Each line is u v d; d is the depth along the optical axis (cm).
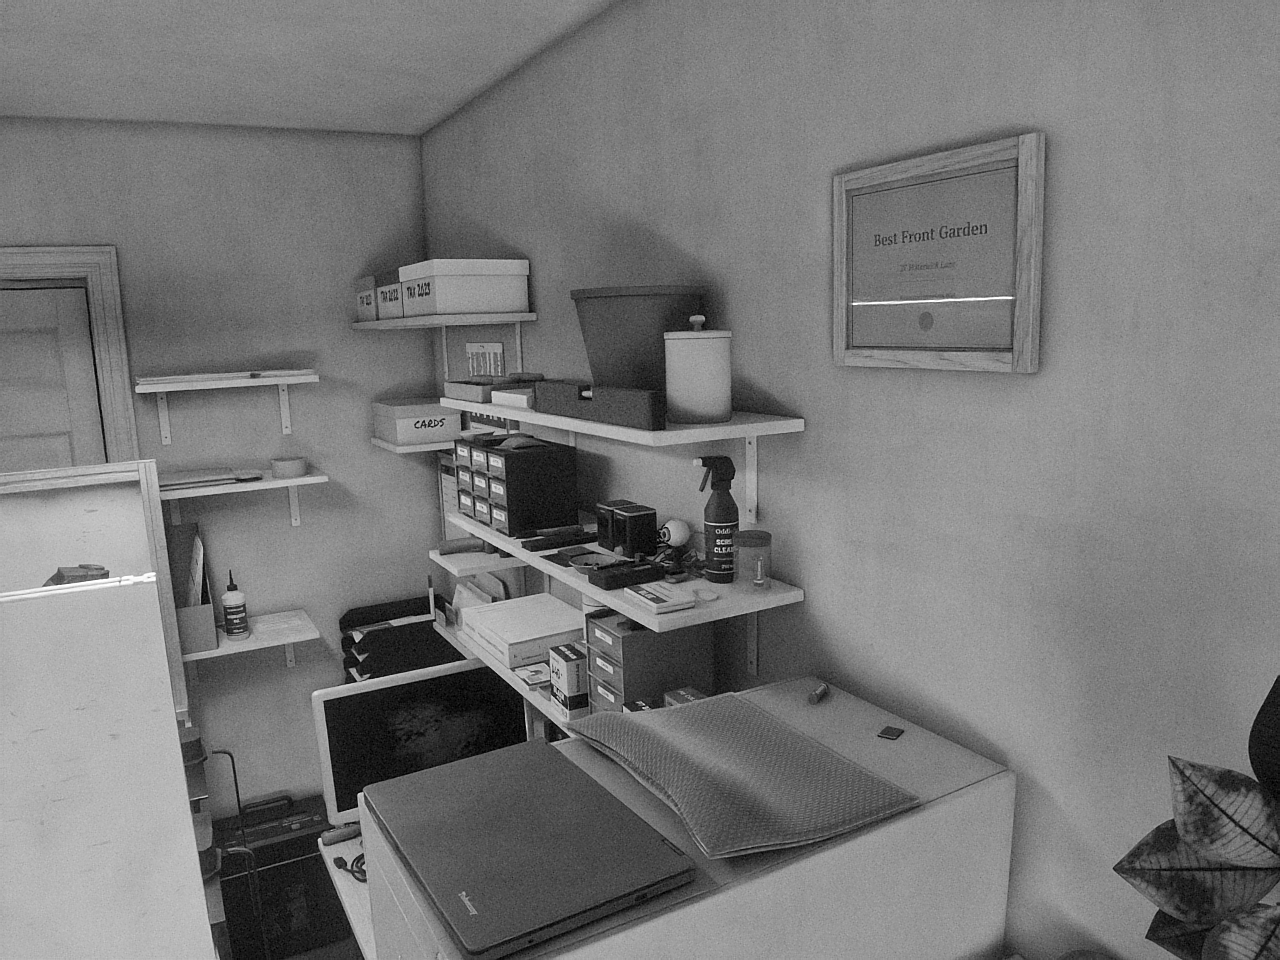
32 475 200.0
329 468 274.4
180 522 255.0
